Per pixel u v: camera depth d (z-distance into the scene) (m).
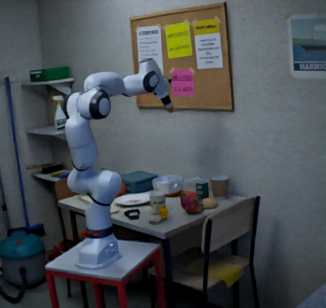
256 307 2.570
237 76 2.551
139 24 2.989
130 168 3.343
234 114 2.616
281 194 2.490
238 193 2.699
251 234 2.684
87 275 2.013
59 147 3.963
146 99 3.074
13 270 3.319
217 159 2.765
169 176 2.912
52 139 3.975
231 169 2.704
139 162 3.262
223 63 2.583
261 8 2.354
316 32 2.162
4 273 3.384
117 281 1.955
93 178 2.066
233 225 2.361
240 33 2.479
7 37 3.683
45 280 3.523
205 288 2.266
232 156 2.681
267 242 2.612
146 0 2.924
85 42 3.447
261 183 2.571
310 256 2.421
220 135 2.715
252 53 2.452
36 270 3.373
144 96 3.082
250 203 2.429
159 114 3.036
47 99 3.964
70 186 2.130
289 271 2.535
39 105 3.944
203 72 2.696
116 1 3.124
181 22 2.738
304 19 2.192
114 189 2.048
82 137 1.980
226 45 2.536
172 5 2.780
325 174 2.278
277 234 2.553
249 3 2.399
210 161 2.806
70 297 3.236
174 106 2.901
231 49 2.543
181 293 3.188
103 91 2.020
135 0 2.994
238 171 2.671
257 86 2.472
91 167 2.124
